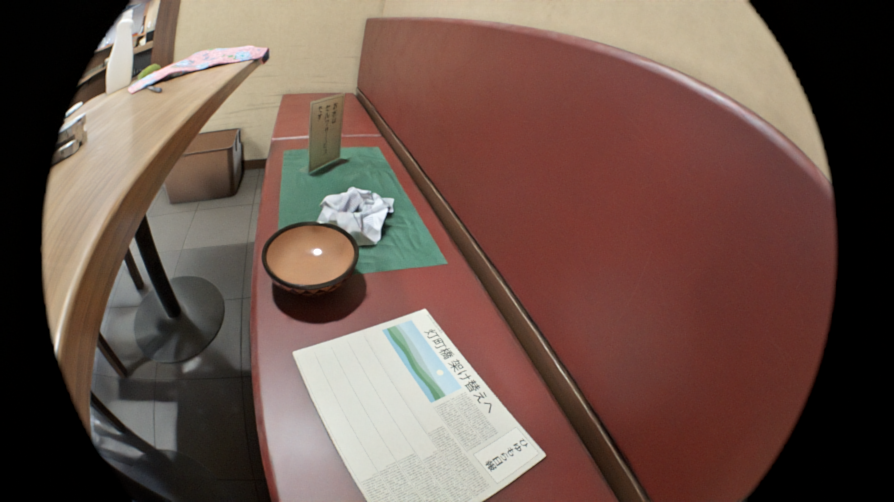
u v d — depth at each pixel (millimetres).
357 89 1533
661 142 251
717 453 177
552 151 396
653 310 279
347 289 505
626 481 284
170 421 549
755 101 182
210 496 435
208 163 1220
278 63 1334
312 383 359
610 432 324
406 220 685
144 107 277
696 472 194
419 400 372
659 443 252
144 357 653
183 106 272
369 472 287
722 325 203
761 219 163
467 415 366
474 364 437
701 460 193
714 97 185
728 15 163
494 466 314
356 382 375
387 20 1006
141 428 482
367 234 598
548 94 383
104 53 1674
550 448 345
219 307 886
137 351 655
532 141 428
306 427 318
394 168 878
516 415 380
